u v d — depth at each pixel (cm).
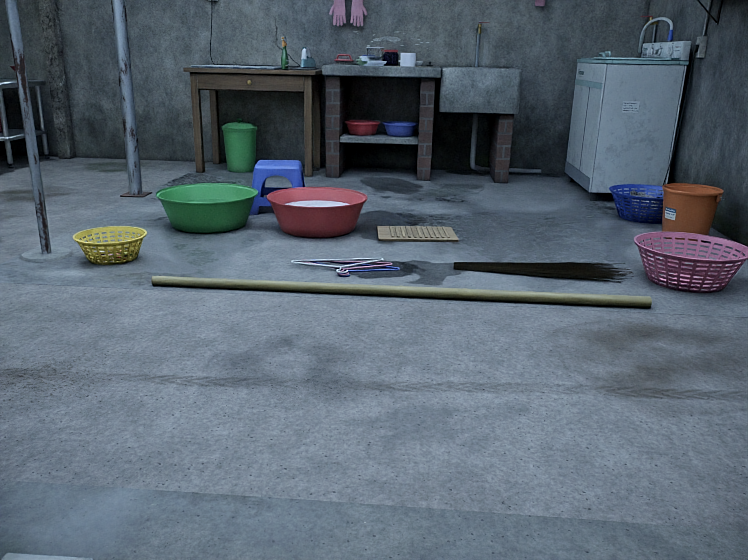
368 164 555.0
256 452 156.4
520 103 530.4
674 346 219.5
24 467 149.4
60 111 551.7
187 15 529.7
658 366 204.9
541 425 170.5
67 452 155.1
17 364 197.6
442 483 146.5
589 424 171.5
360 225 366.0
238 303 248.8
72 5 534.5
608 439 165.0
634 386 192.0
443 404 179.7
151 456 154.2
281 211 336.1
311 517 134.9
